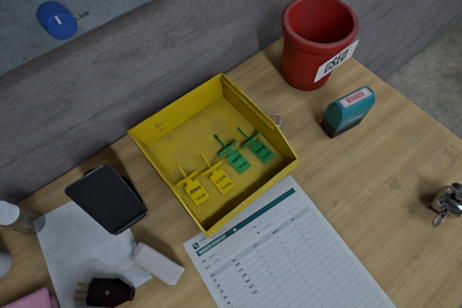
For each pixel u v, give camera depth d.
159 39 0.436
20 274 0.432
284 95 0.574
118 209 0.428
